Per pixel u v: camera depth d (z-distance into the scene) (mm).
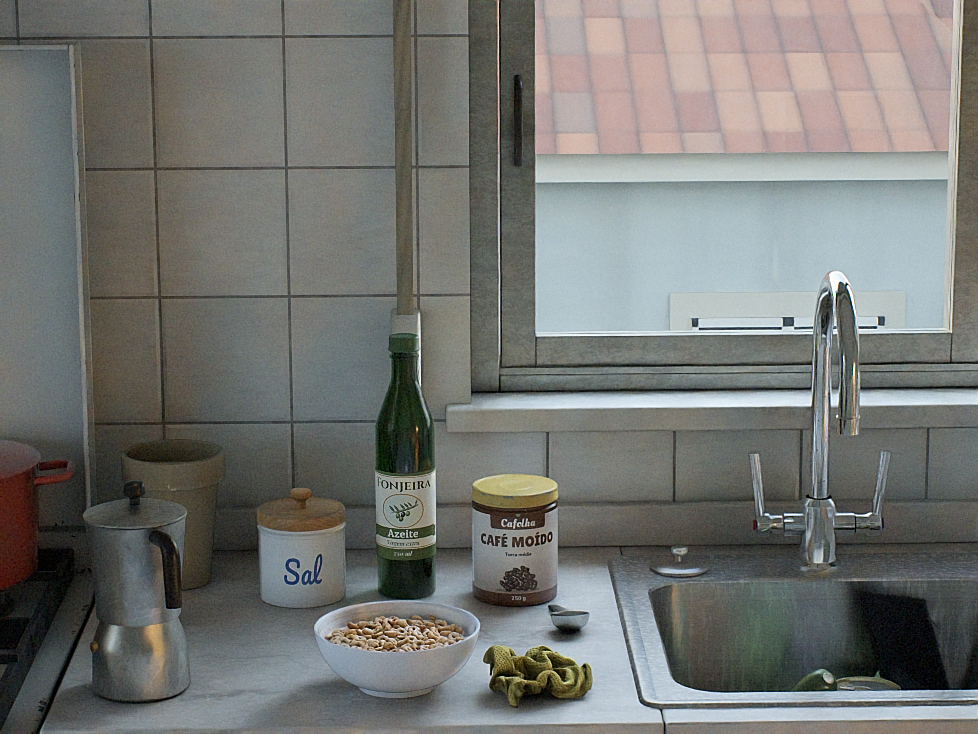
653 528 2996
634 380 3042
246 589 2842
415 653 2438
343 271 2945
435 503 2805
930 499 3012
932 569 2897
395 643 2502
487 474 3001
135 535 2439
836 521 2890
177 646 2489
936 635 2877
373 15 2883
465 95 2905
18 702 2519
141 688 2472
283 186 2922
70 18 2876
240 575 2894
